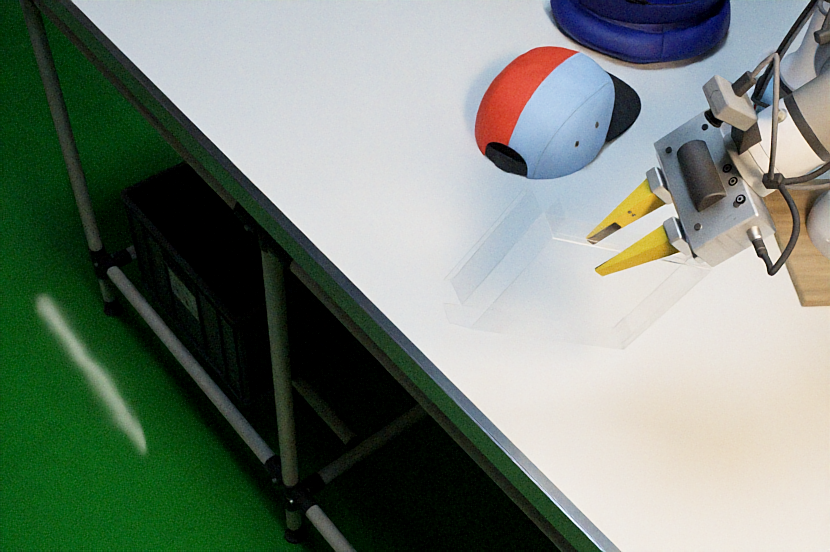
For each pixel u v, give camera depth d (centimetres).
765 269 127.9
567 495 106.1
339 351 233.2
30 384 222.5
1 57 290.8
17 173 262.4
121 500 206.5
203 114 139.6
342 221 128.6
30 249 246.6
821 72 86.6
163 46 148.3
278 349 155.3
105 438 215.2
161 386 224.3
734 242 85.7
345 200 131.0
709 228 85.8
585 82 134.5
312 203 130.3
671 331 120.7
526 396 113.6
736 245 86.1
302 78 145.7
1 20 301.4
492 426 110.7
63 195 258.5
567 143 132.4
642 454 109.8
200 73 145.0
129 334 232.6
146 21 151.7
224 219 224.9
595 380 115.5
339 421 202.9
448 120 141.9
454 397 112.8
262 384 202.0
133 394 222.5
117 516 204.2
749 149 84.9
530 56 137.8
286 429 172.2
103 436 215.5
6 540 199.6
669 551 102.8
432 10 157.8
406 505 209.7
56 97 187.9
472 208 131.4
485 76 148.5
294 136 137.9
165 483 209.5
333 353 211.4
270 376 201.7
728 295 124.8
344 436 201.2
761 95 116.5
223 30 151.5
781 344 120.5
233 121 139.1
